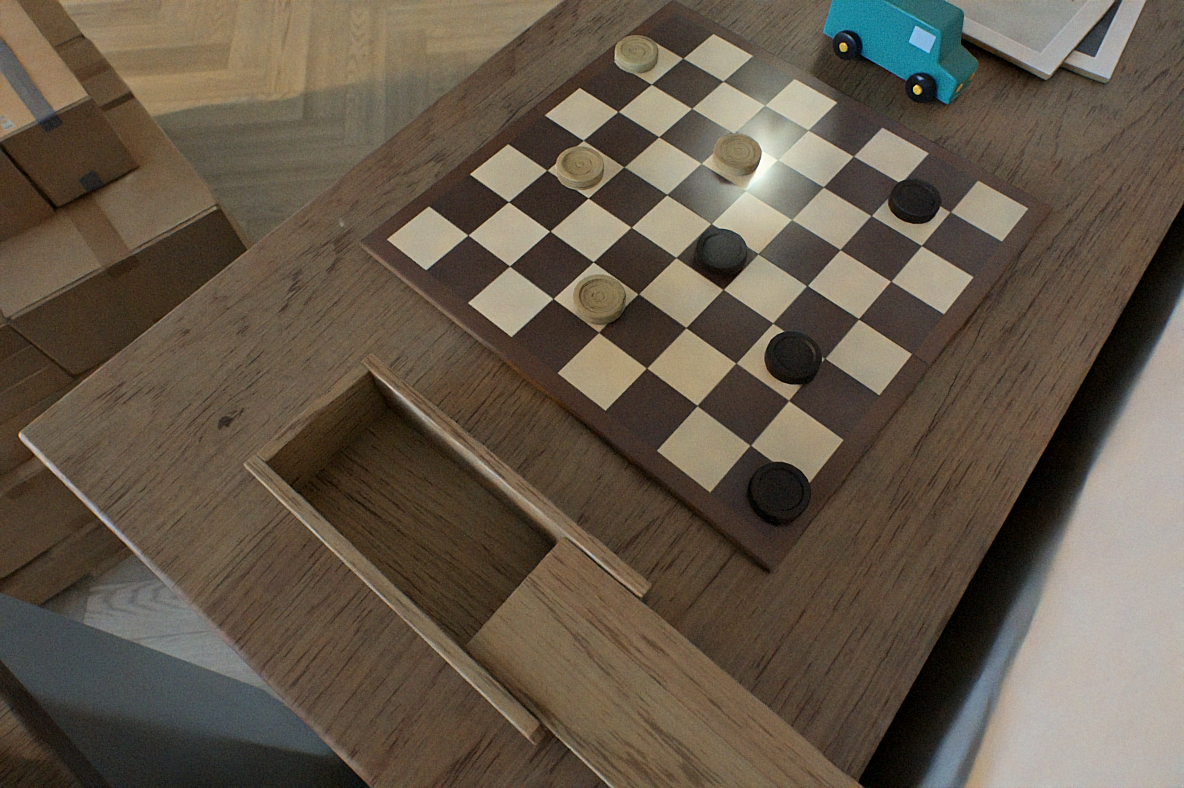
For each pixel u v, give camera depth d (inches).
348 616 13.99
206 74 69.49
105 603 47.50
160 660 30.42
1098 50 20.87
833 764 11.38
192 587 14.23
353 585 14.26
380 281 17.47
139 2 74.12
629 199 18.27
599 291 16.70
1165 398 14.37
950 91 19.52
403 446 15.35
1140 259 17.84
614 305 16.52
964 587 14.31
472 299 16.92
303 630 13.87
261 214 61.93
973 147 19.47
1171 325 17.02
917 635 13.88
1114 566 11.69
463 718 13.20
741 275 17.25
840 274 17.27
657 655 12.09
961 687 14.49
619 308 16.45
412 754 12.94
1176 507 11.04
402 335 16.80
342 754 12.96
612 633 12.25
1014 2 21.46
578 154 18.57
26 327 34.64
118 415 15.87
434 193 18.33
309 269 17.62
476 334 16.52
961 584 14.31
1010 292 17.39
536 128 19.34
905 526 14.83
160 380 16.25
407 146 19.41
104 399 16.04
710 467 15.08
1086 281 17.54
